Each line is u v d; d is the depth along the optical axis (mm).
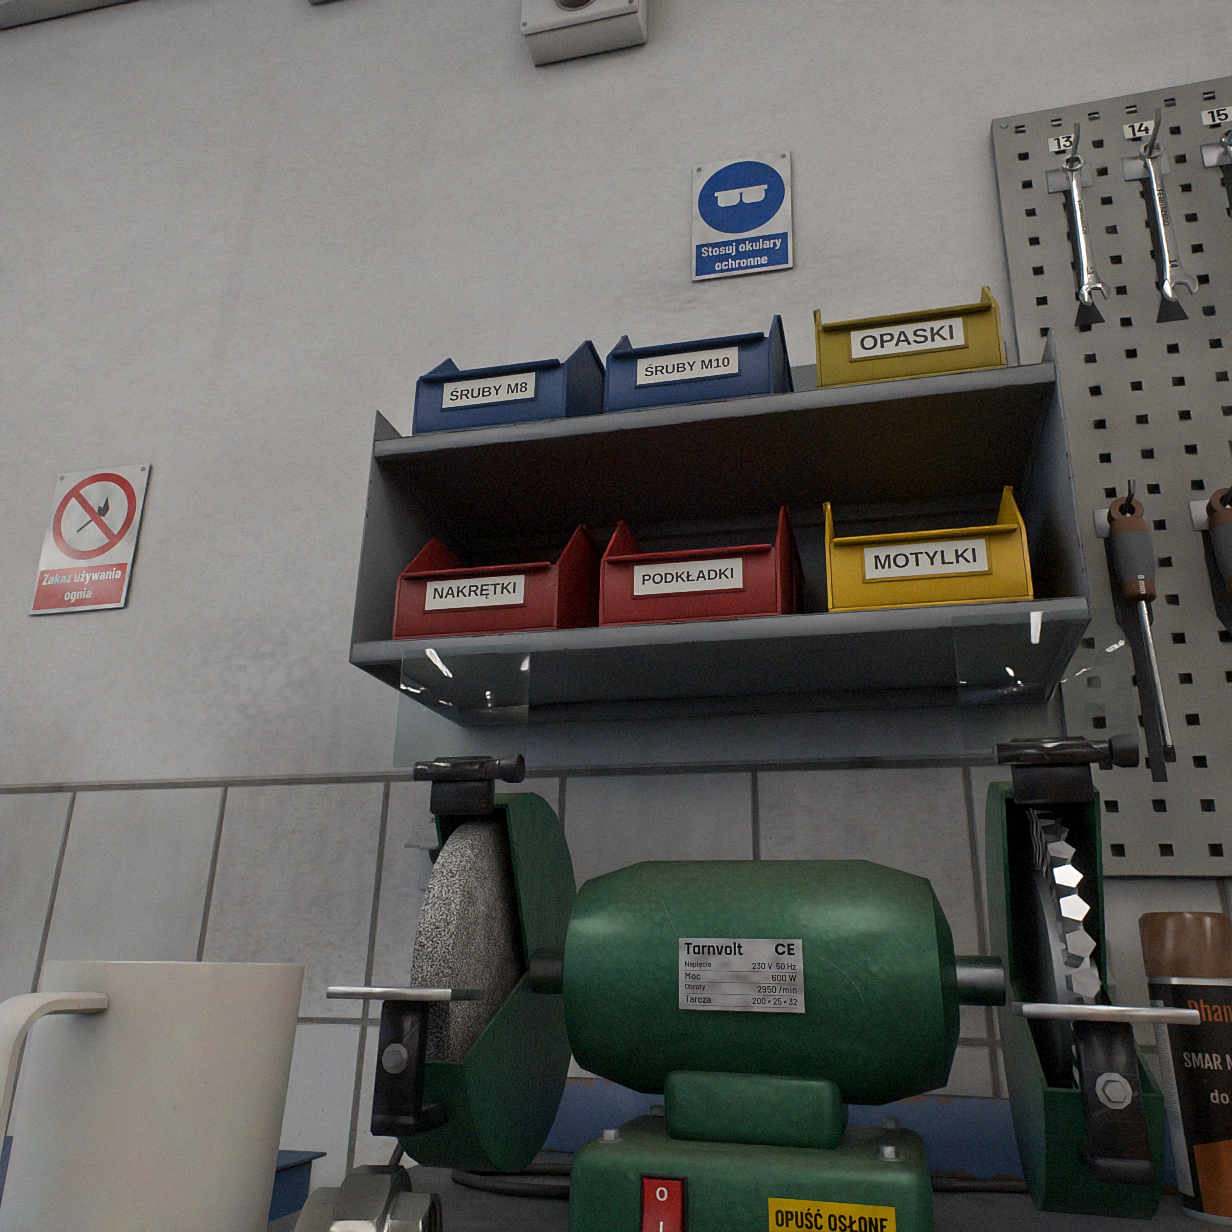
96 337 1461
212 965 430
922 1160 563
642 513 1108
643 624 840
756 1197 531
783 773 1022
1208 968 759
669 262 1261
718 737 1052
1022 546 787
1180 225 1087
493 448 943
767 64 1323
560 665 952
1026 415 904
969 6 1274
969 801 972
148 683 1247
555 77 1407
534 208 1342
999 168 1163
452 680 1008
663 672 968
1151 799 915
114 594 1298
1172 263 1040
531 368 951
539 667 959
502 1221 665
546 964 667
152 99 1598
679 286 1246
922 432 934
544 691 1041
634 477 1028
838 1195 522
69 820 1210
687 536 1123
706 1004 580
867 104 1264
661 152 1320
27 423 1439
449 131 1423
